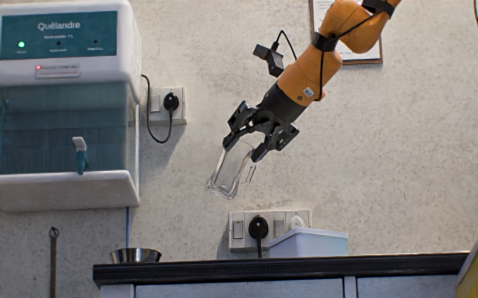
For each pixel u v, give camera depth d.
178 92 2.901
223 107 2.919
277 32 2.982
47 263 2.805
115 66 2.736
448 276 2.114
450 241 2.767
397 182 2.825
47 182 2.655
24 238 2.830
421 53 2.939
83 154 2.621
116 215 2.837
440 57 2.932
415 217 2.792
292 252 2.208
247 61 2.959
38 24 2.785
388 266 2.098
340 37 2.152
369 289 2.114
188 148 2.886
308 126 2.888
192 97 2.933
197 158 2.876
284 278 2.134
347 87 2.918
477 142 2.849
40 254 2.814
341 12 2.132
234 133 2.248
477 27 2.955
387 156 2.850
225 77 2.947
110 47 2.753
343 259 2.107
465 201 2.799
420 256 2.101
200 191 2.846
